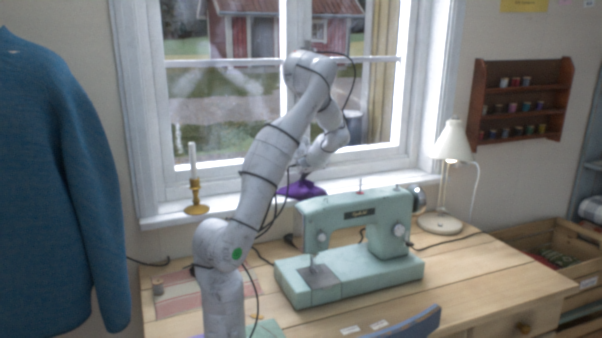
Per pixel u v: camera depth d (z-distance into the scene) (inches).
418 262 49.32
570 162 80.93
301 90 36.54
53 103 32.84
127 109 47.25
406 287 48.71
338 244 58.56
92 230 35.96
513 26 65.69
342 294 45.91
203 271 34.71
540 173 78.50
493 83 67.26
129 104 47.17
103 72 45.73
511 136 71.31
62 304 36.38
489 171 73.15
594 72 76.00
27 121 31.26
